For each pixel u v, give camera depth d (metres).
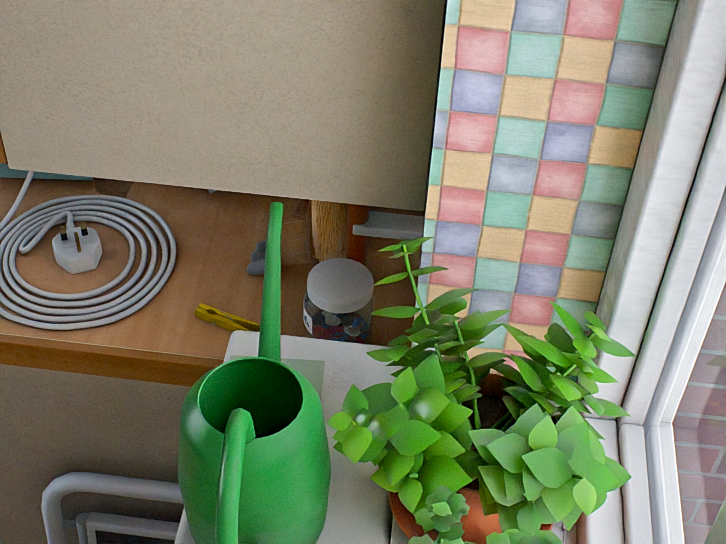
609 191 0.776
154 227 1.221
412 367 0.780
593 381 0.787
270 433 0.834
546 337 0.809
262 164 0.900
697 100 0.650
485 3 0.684
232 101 0.859
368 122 0.858
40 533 1.350
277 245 0.827
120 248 1.203
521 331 0.799
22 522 1.337
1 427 1.202
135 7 0.809
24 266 1.177
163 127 0.885
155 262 1.183
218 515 0.625
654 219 0.717
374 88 0.835
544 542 0.614
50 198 1.258
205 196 1.271
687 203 0.705
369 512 0.832
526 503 0.722
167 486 1.202
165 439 1.181
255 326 1.119
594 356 0.759
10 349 1.105
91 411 1.162
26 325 1.116
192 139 0.890
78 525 1.290
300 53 0.821
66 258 1.157
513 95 0.729
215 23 0.811
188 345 1.105
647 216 0.716
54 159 0.922
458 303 0.788
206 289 1.163
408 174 0.890
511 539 0.652
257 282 1.173
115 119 0.885
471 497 0.739
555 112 0.735
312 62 0.825
